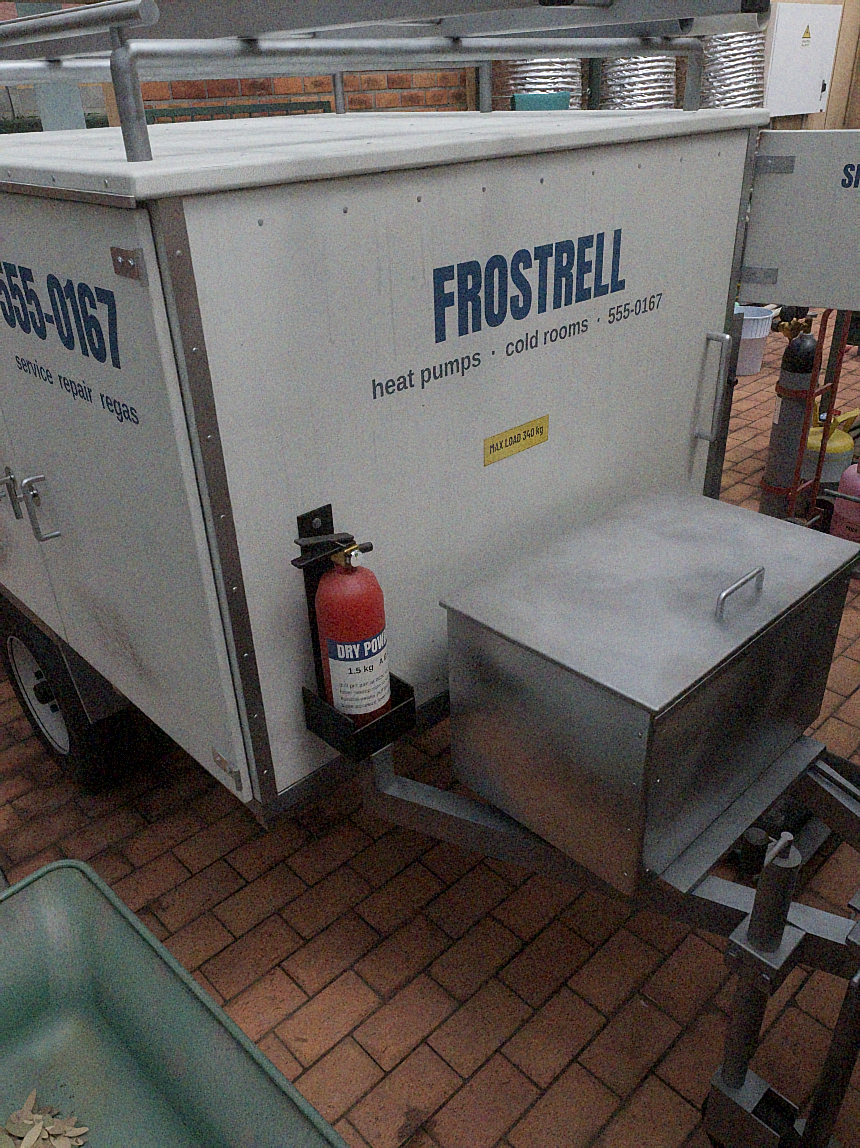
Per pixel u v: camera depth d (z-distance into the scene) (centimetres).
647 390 176.4
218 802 238.7
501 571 148.5
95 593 155.3
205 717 137.3
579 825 136.7
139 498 124.6
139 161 103.5
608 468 176.0
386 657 131.2
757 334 538.6
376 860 218.9
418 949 195.9
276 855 221.5
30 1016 139.7
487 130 136.9
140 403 112.8
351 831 227.7
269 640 128.4
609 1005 182.5
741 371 551.6
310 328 115.1
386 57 121.9
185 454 110.3
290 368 115.0
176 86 466.5
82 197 100.2
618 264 156.0
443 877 213.4
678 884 136.6
